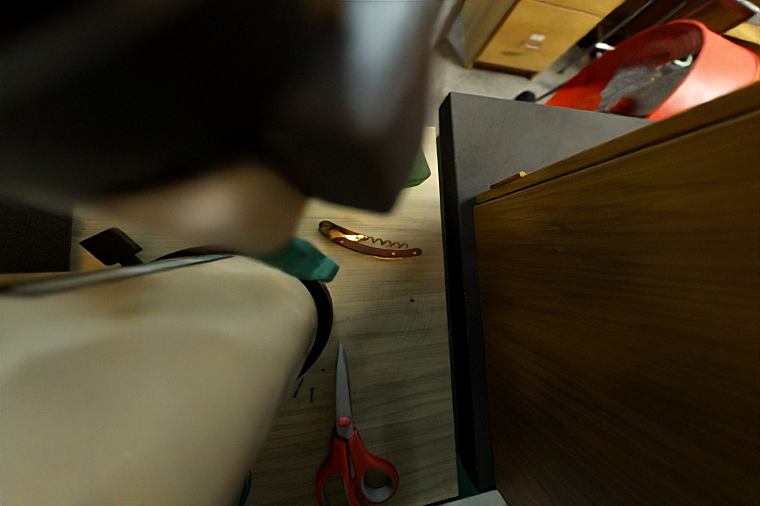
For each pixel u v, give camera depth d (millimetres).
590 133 325
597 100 848
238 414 63
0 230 141
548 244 176
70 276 78
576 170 157
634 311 126
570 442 162
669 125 113
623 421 131
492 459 244
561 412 168
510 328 216
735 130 93
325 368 218
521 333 203
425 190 260
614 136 334
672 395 112
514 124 297
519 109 302
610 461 138
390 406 227
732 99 95
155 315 67
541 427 185
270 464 201
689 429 107
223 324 82
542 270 181
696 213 103
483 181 278
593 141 324
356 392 222
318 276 111
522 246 200
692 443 106
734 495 95
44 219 162
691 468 106
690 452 106
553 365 173
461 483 249
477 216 262
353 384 222
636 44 830
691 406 106
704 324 102
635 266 125
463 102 284
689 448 107
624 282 130
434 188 263
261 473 198
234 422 60
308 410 211
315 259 107
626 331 129
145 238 198
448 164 288
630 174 126
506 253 219
